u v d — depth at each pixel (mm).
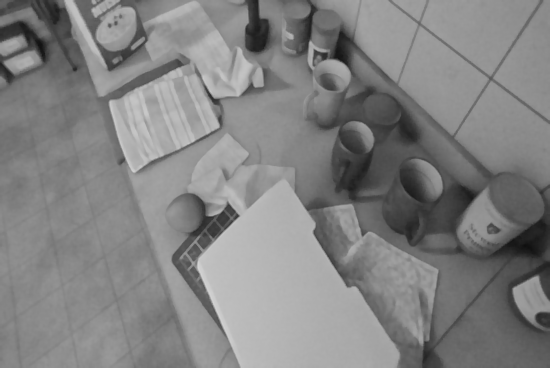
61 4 2515
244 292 455
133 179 602
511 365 433
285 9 701
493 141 493
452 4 466
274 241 471
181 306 486
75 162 1793
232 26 819
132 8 725
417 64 561
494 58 444
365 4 614
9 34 2024
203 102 648
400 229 515
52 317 1391
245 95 697
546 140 428
